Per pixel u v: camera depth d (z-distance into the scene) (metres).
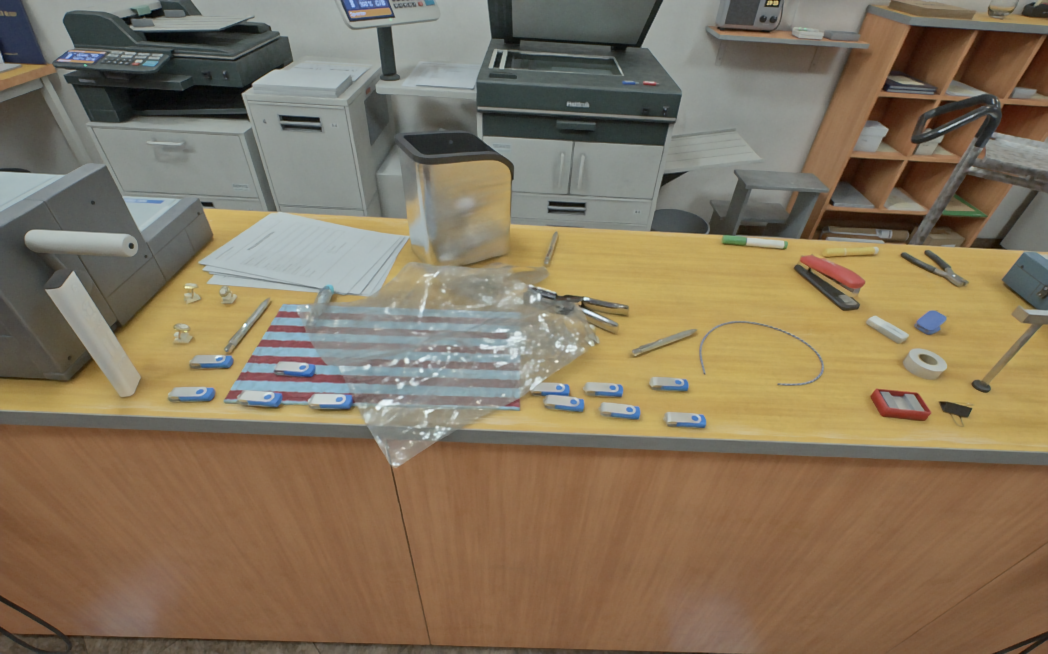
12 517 0.831
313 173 2.011
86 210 0.688
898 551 0.883
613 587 0.986
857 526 0.829
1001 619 1.073
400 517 0.821
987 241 3.022
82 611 1.084
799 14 2.283
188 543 0.884
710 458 0.711
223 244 0.964
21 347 0.637
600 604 1.039
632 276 0.955
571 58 2.122
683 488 0.761
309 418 0.655
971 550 0.878
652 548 0.883
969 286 0.993
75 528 0.853
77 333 0.592
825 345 0.827
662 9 2.275
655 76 1.889
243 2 2.270
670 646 1.193
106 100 1.898
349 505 0.799
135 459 0.723
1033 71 2.365
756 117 2.576
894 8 2.155
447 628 1.130
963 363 0.811
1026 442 0.689
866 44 2.168
